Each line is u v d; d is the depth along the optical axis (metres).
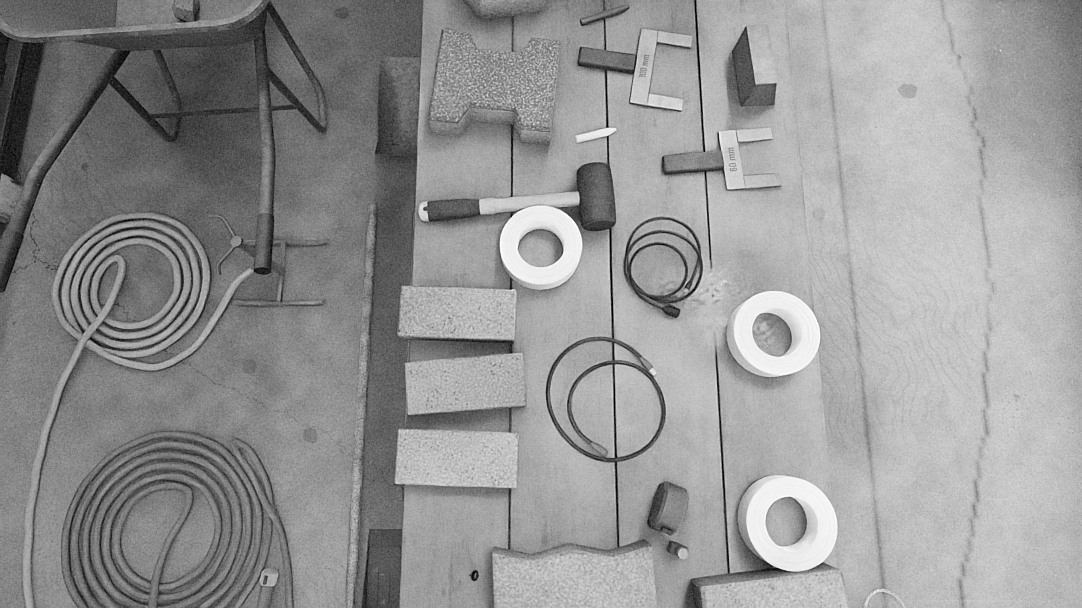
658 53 1.136
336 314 1.863
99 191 1.949
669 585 0.958
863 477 1.754
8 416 1.814
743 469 0.991
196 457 1.769
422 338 1.017
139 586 1.719
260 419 1.804
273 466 1.778
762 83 1.041
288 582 1.699
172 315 1.850
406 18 2.056
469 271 1.060
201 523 1.750
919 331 1.833
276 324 1.859
